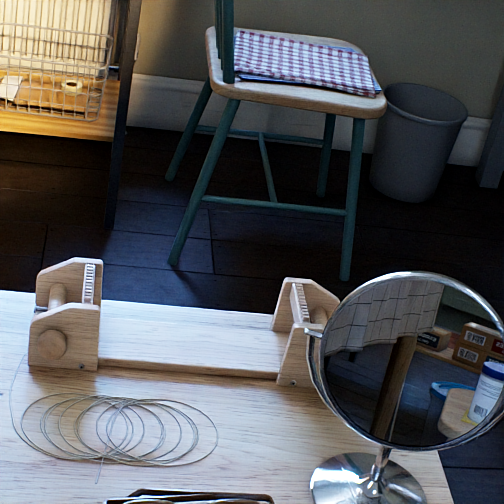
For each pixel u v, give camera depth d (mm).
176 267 2332
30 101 2399
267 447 871
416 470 878
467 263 2579
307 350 775
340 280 2406
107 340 940
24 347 925
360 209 2718
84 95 2477
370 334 756
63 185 2553
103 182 2600
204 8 2735
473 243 2673
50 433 838
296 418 910
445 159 2753
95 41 2665
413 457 892
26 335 940
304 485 840
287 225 2578
